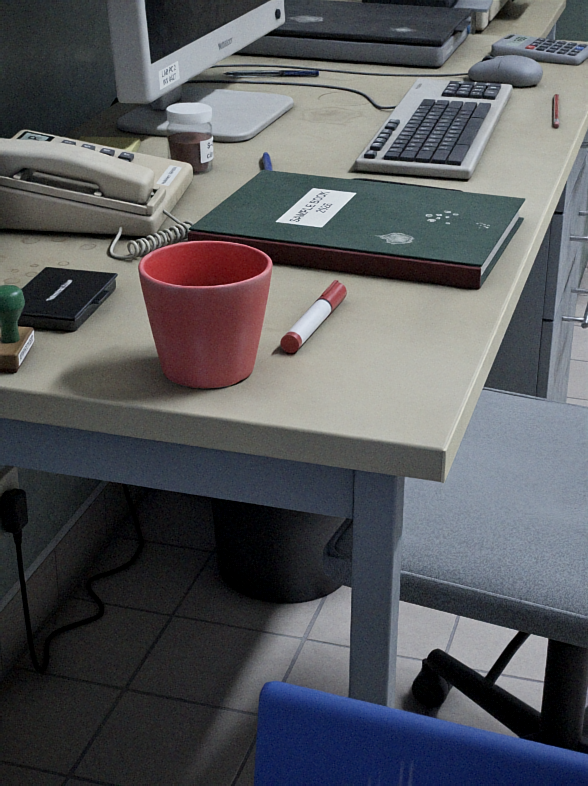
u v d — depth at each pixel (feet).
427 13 7.700
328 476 3.737
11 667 6.672
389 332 4.161
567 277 7.492
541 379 7.179
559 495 5.152
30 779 5.983
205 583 7.322
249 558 7.070
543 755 2.048
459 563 4.719
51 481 6.929
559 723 5.525
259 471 3.793
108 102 7.001
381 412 3.690
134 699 6.468
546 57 7.299
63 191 4.833
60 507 7.075
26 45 6.087
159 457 3.867
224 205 4.952
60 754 6.126
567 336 8.048
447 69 7.171
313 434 3.600
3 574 6.543
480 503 5.022
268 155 5.684
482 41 7.772
